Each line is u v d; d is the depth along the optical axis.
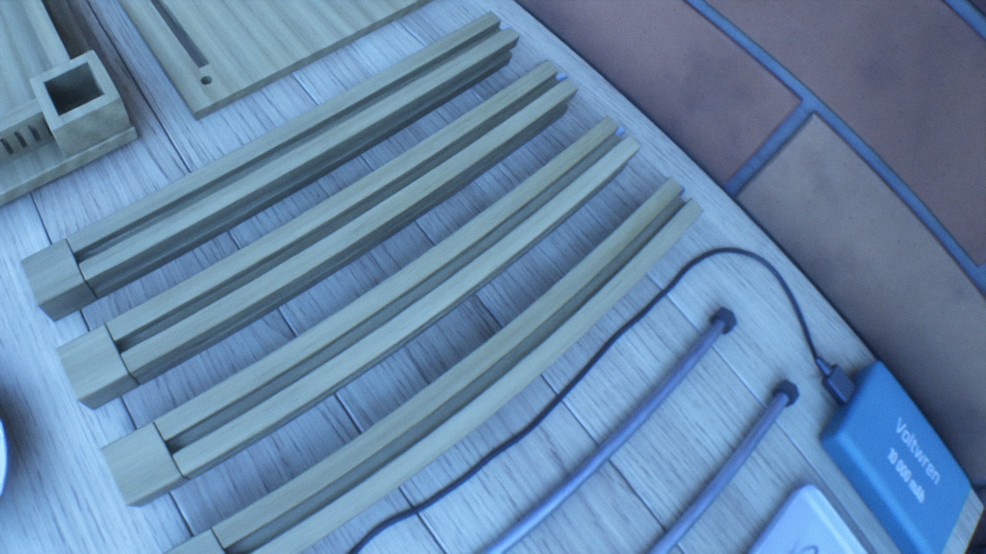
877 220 0.244
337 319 0.289
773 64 0.292
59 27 0.441
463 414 0.254
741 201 0.338
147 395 0.296
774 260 0.307
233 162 0.352
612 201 0.349
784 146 0.297
